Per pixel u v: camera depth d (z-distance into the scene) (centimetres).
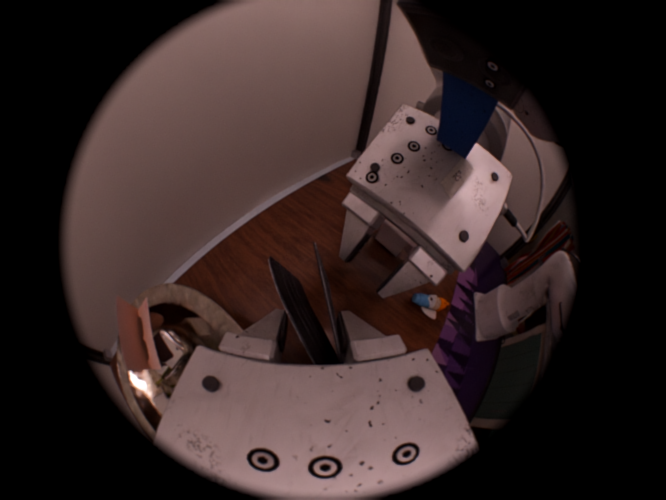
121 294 13.8
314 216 37.1
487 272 31.4
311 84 24.1
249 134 24.1
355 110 40.4
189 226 25.1
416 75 23.7
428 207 7.6
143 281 19.0
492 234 36.0
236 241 31.8
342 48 18.7
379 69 27.7
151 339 10.5
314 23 9.8
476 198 6.0
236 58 10.6
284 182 40.6
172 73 5.6
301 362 20.3
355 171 9.7
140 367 7.1
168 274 24.9
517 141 12.9
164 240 21.2
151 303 15.5
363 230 10.6
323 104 30.9
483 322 20.8
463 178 6.3
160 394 7.7
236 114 19.2
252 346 5.7
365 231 10.5
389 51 21.3
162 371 10.8
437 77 5.5
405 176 8.2
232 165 25.8
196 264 27.8
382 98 37.3
